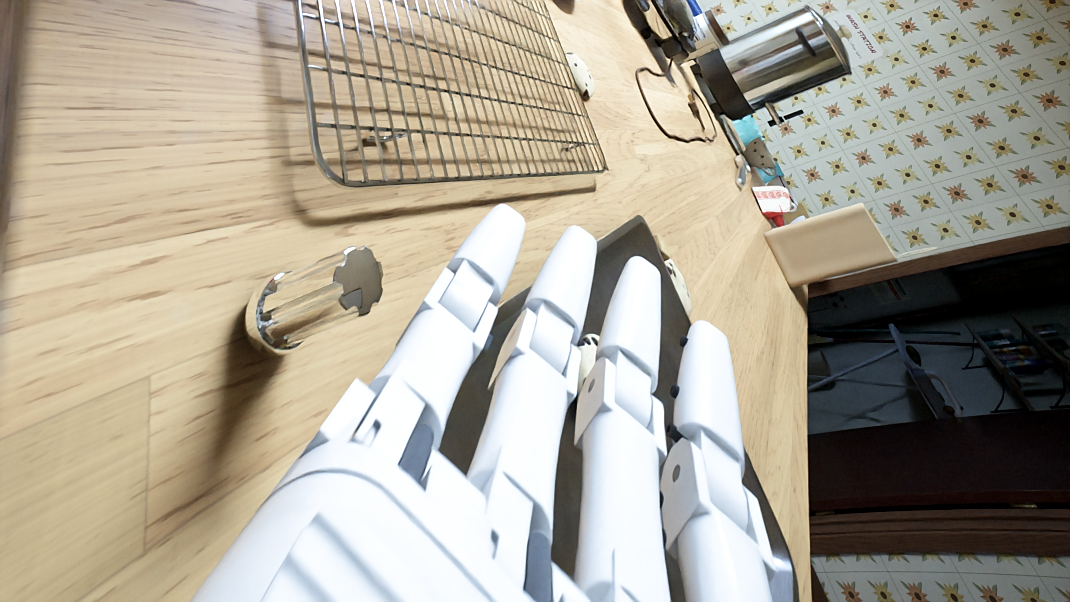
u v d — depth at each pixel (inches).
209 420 6.60
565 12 28.14
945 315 194.23
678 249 24.60
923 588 95.41
